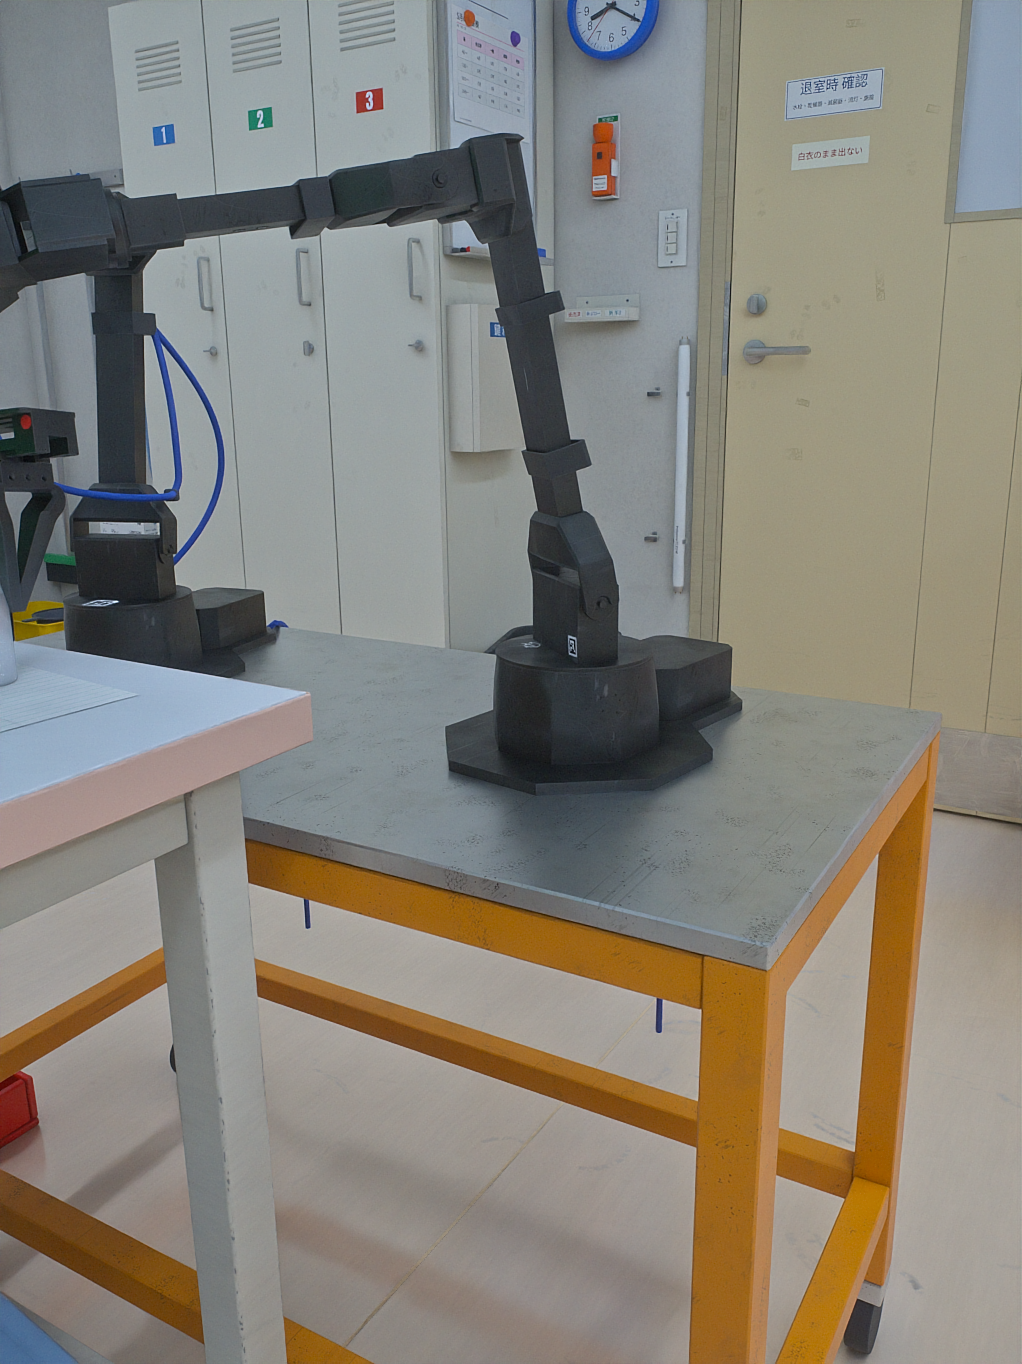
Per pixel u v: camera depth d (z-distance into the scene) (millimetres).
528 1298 1220
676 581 2707
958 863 2274
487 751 875
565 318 2672
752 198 2435
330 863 746
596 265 2667
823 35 2288
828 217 2364
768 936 603
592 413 2761
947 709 2472
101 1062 1650
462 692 1070
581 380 2756
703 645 1011
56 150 3498
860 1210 1053
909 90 2231
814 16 2289
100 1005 1432
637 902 643
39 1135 1493
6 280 685
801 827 745
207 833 666
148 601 1095
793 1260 1267
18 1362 748
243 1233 740
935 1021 1726
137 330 1085
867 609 2512
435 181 715
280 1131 1495
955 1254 1273
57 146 3492
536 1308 1207
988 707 2426
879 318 2358
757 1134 625
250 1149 735
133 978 1476
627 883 667
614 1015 1754
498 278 806
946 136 2216
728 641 2702
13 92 3537
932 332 2311
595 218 2641
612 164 2556
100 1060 1655
